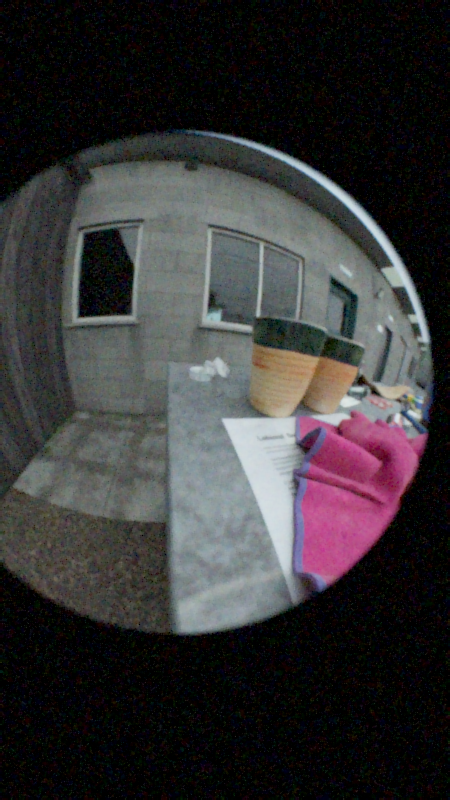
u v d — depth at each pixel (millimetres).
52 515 481
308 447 88
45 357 1009
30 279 649
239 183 671
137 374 1432
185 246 1010
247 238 1005
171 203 809
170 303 1208
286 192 647
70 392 1436
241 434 115
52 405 1124
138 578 308
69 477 757
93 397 1492
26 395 805
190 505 60
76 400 1492
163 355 1380
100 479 807
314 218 757
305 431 110
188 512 56
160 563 390
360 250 808
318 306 1235
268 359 123
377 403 170
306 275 1098
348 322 1427
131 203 775
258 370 138
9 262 417
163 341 1332
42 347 956
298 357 104
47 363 1042
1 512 328
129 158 452
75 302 1154
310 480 56
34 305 772
